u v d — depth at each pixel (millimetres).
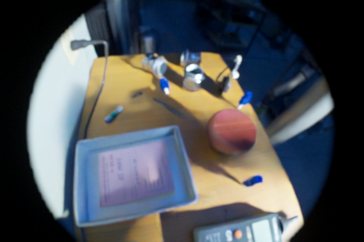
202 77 362
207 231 206
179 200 252
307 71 647
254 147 330
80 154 243
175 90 394
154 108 353
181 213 242
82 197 216
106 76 393
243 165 303
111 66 418
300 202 1123
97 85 371
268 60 2341
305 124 612
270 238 205
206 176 282
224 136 233
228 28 2855
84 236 195
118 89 372
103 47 1454
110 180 245
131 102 354
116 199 231
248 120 258
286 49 2536
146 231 220
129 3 1057
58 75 234
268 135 824
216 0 1790
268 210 258
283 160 1332
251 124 255
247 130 246
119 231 214
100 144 271
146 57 378
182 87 404
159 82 403
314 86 512
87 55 383
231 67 2028
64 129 246
